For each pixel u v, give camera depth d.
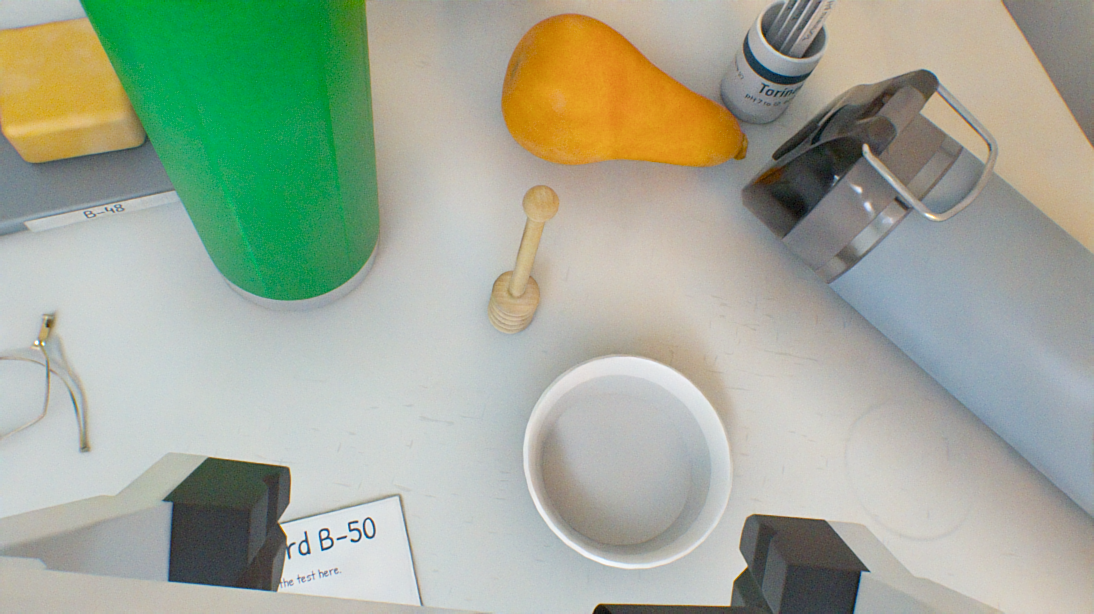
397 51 0.425
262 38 0.206
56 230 0.365
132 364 0.350
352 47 0.239
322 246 0.317
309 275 0.334
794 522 0.107
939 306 0.342
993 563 0.374
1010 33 0.493
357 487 0.345
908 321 0.354
